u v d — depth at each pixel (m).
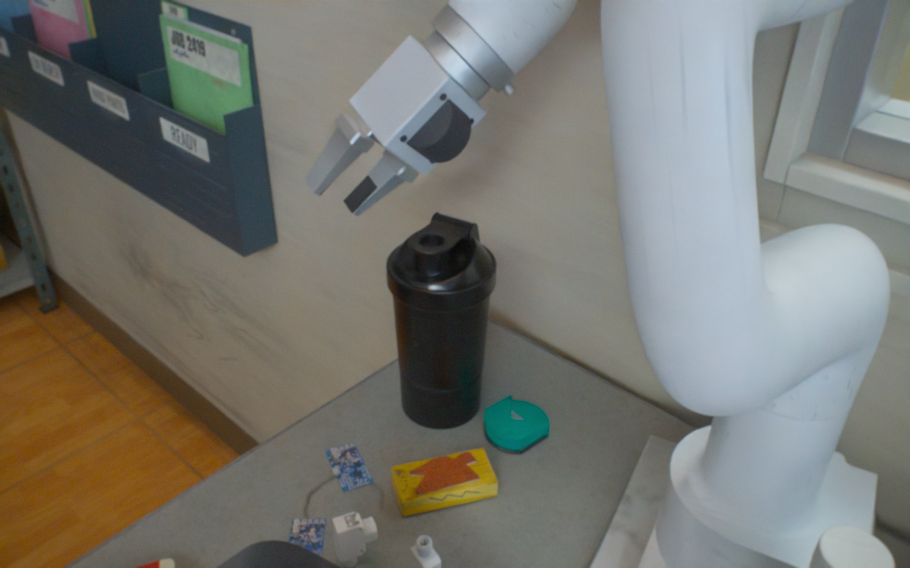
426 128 0.613
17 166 2.049
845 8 0.581
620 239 0.784
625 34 0.368
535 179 0.830
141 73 1.348
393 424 0.756
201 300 1.566
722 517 0.548
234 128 1.116
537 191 0.835
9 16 1.616
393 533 0.648
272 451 0.724
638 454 0.727
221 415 1.721
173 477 1.686
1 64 1.630
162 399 1.893
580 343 0.880
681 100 0.357
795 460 0.507
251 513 0.663
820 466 0.517
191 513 0.662
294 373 1.408
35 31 1.542
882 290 0.454
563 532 0.651
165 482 1.674
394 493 0.684
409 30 0.871
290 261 1.258
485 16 0.588
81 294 2.103
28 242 2.261
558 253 0.849
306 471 0.704
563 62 0.747
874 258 0.456
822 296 0.425
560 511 0.670
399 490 0.662
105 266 1.883
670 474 0.581
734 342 0.388
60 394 1.902
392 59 0.626
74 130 1.495
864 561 0.374
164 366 1.856
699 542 0.553
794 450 0.503
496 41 0.593
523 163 0.833
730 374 0.397
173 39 1.212
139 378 1.956
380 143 0.633
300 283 1.264
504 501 0.678
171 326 1.738
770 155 0.623
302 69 1.035
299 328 1.327
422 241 0.674
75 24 1.402
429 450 0.728
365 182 0.679
